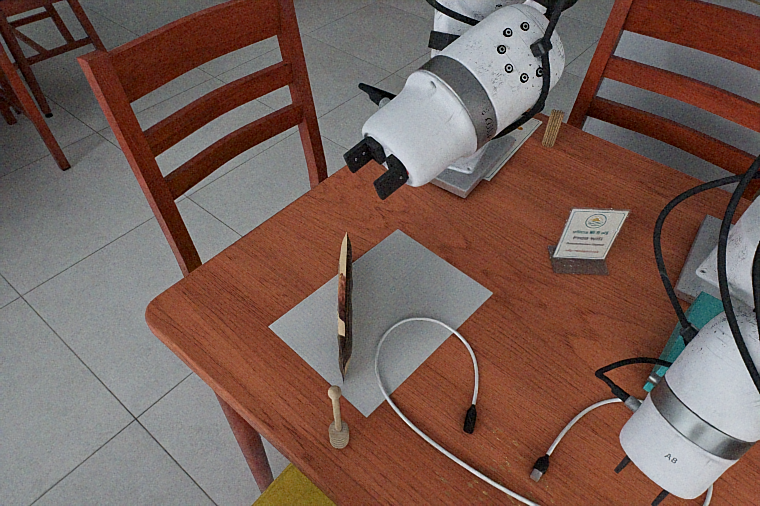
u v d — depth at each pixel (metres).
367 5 3.051
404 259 0.716
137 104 2.283
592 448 0.546
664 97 1.440
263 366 0.599
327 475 0.520
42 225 1.774
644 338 0.641
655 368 0.592
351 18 2.926
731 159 1.055
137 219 1.807
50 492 1.203
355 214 0.773
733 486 0.525
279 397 0.574
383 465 0.528
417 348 0.621
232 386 0.581
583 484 0.521
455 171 0.821
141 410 1.343
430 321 0.648
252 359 0.605
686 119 1.412
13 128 2.138
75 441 1.284
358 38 2.766
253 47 2.664
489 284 0.691
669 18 1.018
